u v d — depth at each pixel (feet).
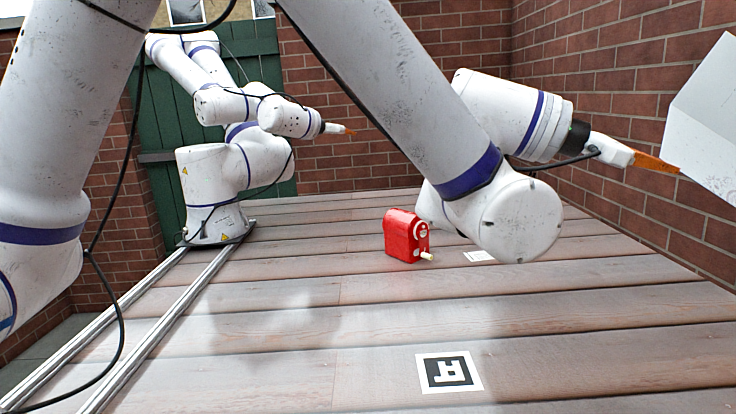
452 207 1.521
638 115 3.928
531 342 2.154
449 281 2.908
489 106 1.743
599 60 4.515
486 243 1.384
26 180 1.532
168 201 8.425
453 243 3.606
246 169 3.982
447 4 7.005
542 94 1.758
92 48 1.464
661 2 3.503
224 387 1.995
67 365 2.262
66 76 1.457
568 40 5.166
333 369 2.068
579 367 1.937
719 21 2.938
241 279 3.211
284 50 7.247
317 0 1.162
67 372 2.200
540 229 1.388
